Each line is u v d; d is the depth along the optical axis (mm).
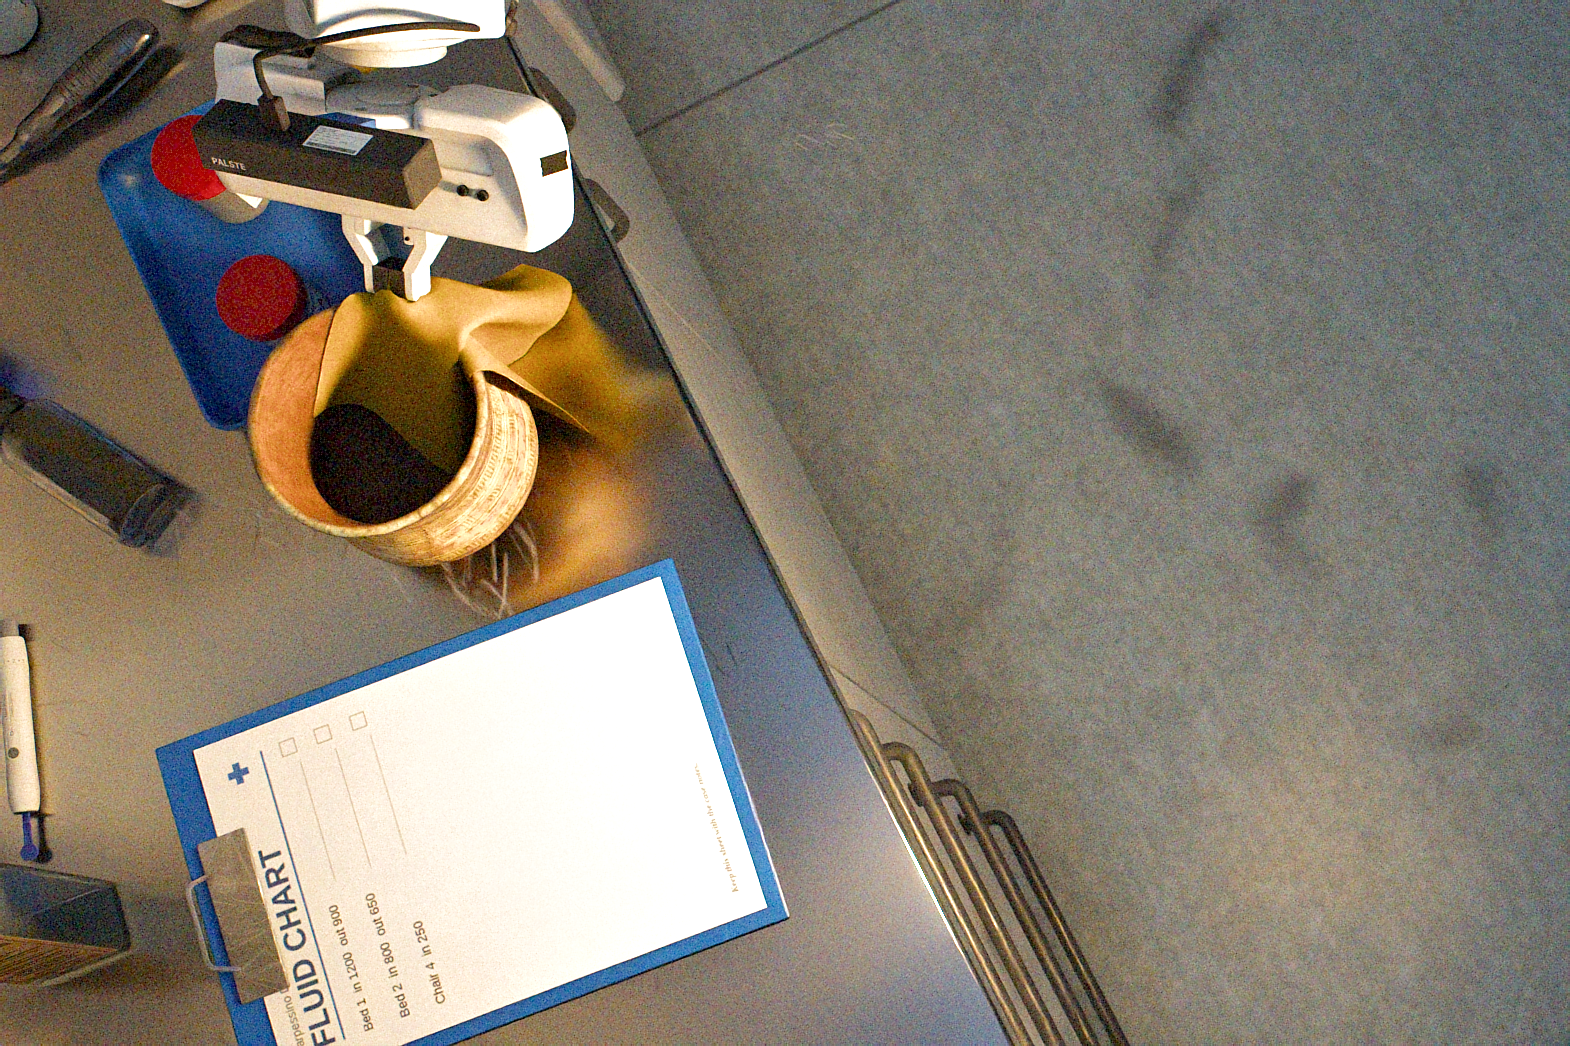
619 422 1534
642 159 2372
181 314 1539
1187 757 2404
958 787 1923
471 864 1482
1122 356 2474
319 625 1512
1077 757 2404
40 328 1546
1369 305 2483
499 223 1355
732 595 1515
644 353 1542
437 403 1441
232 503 1526
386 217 1368
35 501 1526
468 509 1432
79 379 1540
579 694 1500
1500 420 2462
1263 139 2514
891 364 2474
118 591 1516
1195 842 2390
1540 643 2423
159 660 1509
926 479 2453
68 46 1579
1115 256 2492
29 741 1489
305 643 1510
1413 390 2467
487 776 1491
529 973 1471
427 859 1483
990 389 2469
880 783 1498
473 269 1552
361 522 1410
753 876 1481
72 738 1500
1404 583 2433
